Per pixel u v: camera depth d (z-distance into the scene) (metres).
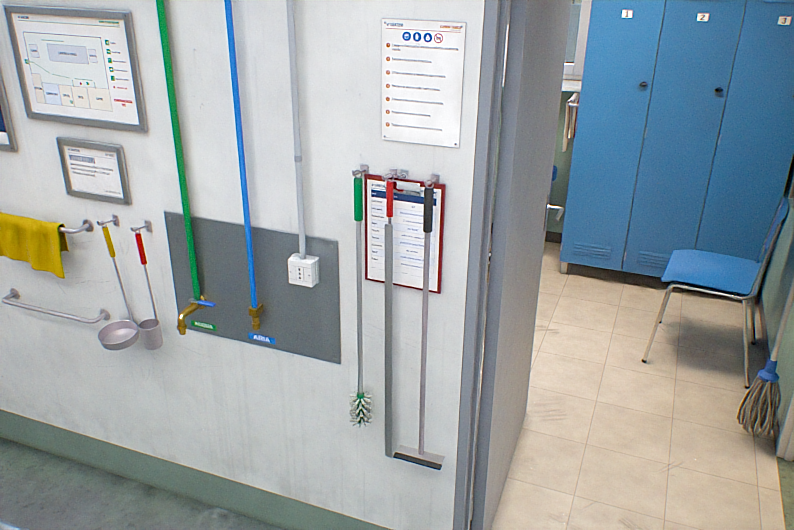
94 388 2.788
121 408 2.775
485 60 1.721
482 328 2.069
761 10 3.595
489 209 1.900
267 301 2.277
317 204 2.064
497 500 2.754
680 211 4.131
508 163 1.911
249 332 2.360
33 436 3.074
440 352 2.110
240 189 2.146
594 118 4.102
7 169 2.483
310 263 2.093
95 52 2.138
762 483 2.915
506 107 1.853
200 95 2.065
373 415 2.307
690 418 3.288
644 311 4.167
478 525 2.467
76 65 2.184
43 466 3.003
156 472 2.852
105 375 2.731
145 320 2.452
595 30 3.916
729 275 3.545
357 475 2.442
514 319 2.432
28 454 3.069
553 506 2.800
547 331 3.965
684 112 3.914
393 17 1.763
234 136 2.078
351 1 1.787
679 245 4.210
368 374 2.247
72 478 2.939
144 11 2.023
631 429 3.217
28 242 2.466
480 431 2.302
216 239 2.253
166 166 2.216
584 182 4.269
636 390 3.479
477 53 1.721
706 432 3.199
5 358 2.927
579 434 3.185
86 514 2.763
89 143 2.281
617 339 3.893
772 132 3.793
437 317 2.065
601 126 4.105
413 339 2.128
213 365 2.491
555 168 4.659
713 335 3.932
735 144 3.883
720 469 2.987
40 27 2.178
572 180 4.291
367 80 1.854
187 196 2.206
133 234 2.384
